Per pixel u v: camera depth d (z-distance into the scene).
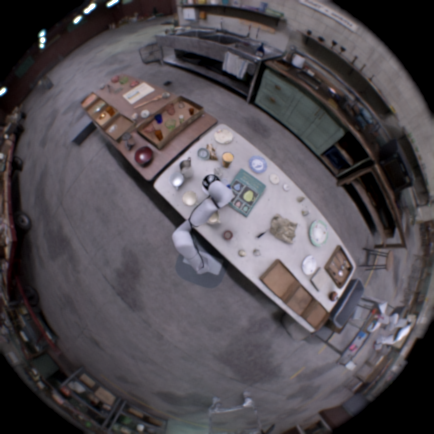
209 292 1.641
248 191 1.012
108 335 1.506
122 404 1.081
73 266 1.643
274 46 1.117
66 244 1.686
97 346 1.452
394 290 1.514
